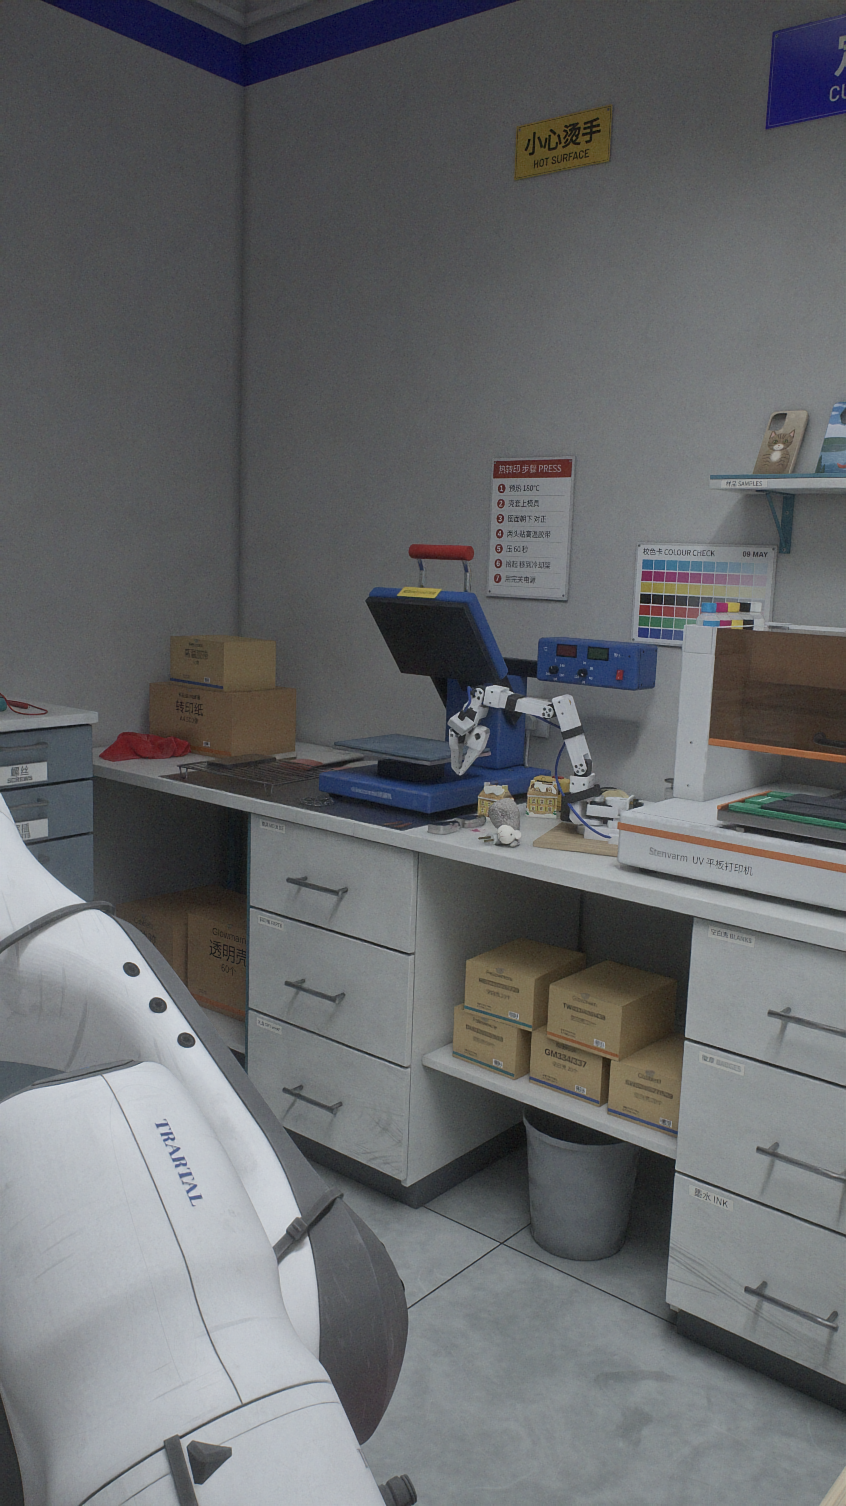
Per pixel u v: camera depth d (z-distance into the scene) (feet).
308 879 7.873
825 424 7.450
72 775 8.107
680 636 8.195
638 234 8.117
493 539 9.092
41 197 8.993
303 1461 1.086
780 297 7.549
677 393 8.052
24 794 7.843
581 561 8.649
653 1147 6.593
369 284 9.636
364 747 8.027
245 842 11.240
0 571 9.124
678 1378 6.252
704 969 6.112
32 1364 1.142
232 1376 1.114
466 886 7.743
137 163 9.587
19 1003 1.741
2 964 1.719
